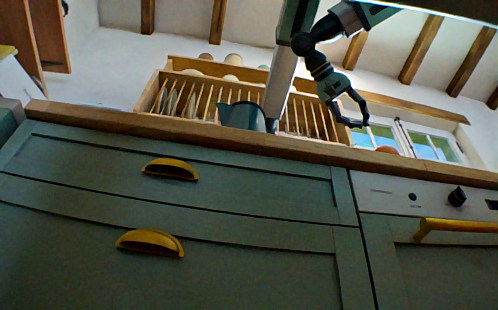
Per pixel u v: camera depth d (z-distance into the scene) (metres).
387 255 0.495
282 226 0.504
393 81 2.518
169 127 0.590
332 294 0.436
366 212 0.561
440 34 2.282
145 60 1.998
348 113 2.156
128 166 0.542
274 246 0.474
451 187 0.658
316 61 0.718
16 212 0.421
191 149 0.593
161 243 0.413
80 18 1.953
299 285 0.440
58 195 0.456
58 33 1.433
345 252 0.487
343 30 0.692
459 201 0.601
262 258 0.463
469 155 2.087
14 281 0.346
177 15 2.281
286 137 0.634
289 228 0.504
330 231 0.514
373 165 0.638
